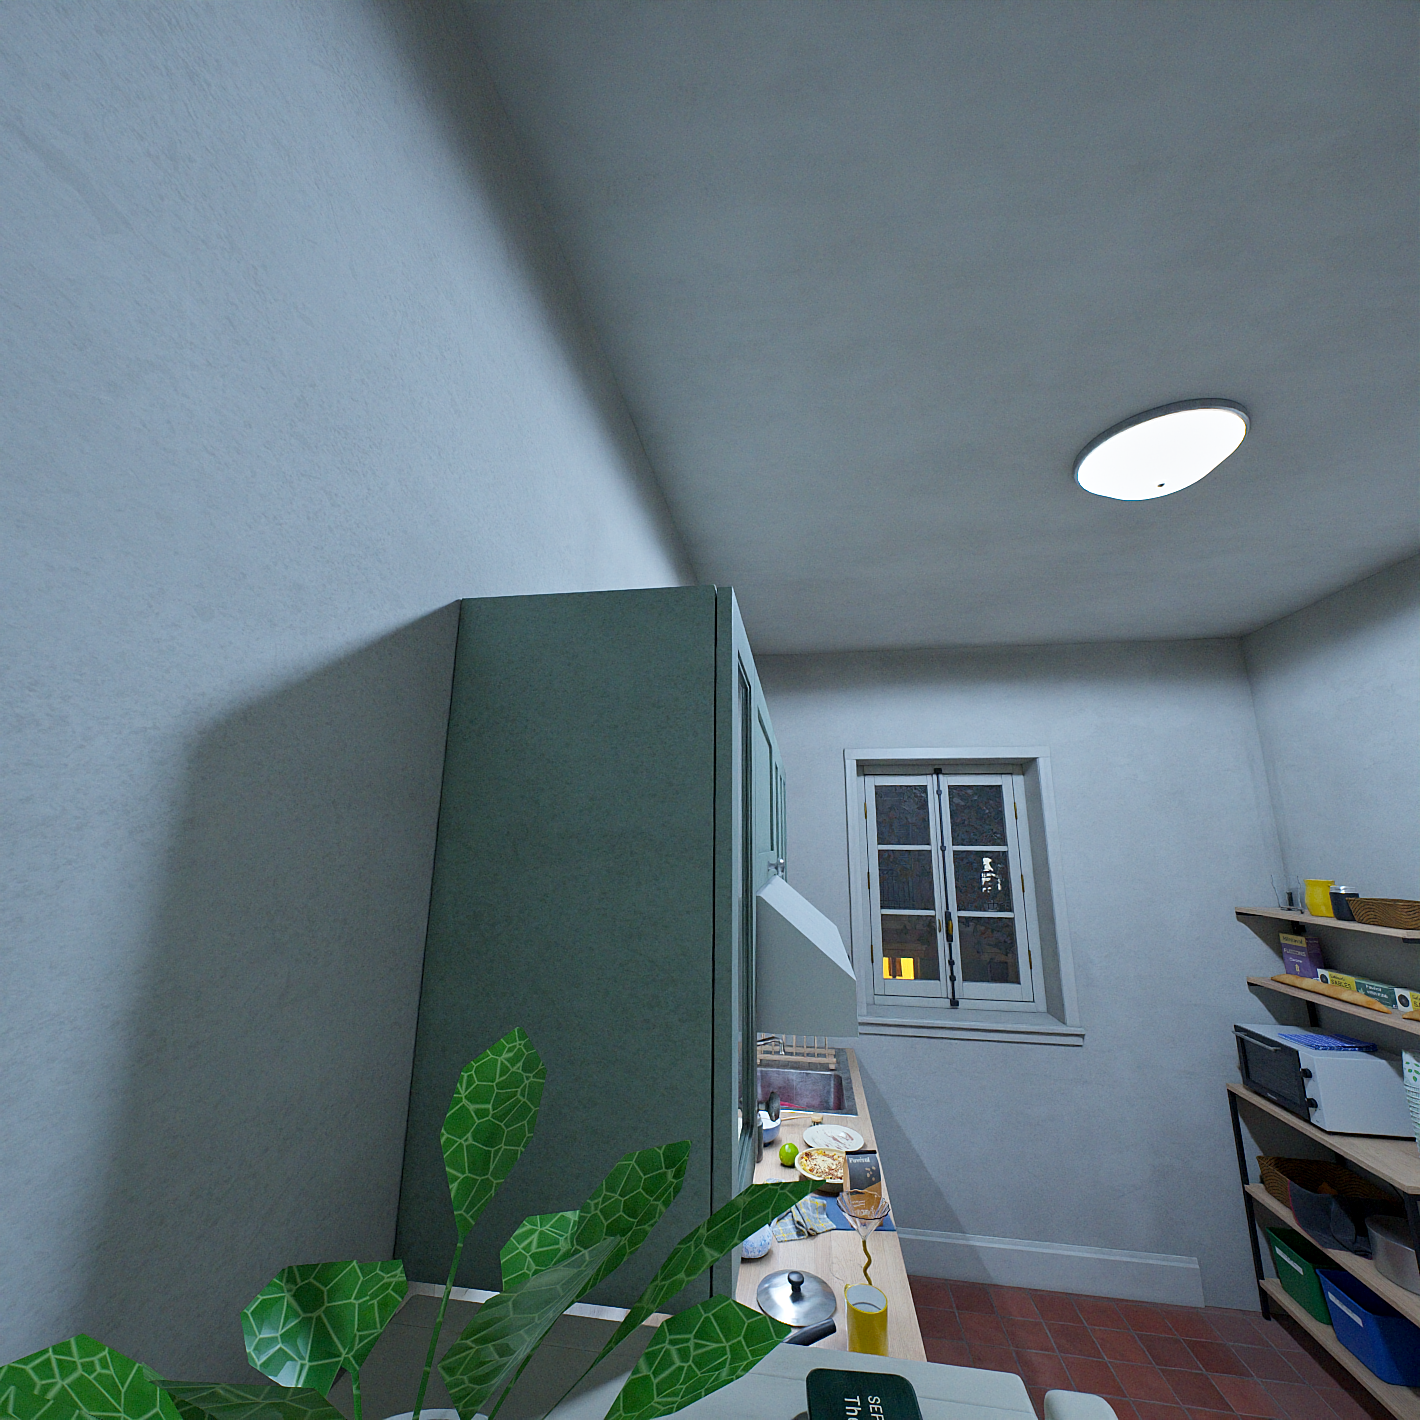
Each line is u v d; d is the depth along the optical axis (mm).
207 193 435
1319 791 2653
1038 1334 2407
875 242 1085
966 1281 2694
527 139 931
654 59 835
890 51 824
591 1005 619
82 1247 346
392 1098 604
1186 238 1073
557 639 713
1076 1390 2162
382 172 622
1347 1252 2162
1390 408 1481
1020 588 2538
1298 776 2764
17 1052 319
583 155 952
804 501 1909
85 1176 348
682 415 1530
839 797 3239
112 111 375
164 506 400
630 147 941
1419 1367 2024
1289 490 1824
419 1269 591
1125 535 2098
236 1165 439
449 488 729
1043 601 2671
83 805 351
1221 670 3086
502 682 712
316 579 525
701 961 612
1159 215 1034
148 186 395
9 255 324
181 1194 400
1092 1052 2820
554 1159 594
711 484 1823
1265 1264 2564
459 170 768
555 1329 534
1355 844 2485
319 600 527
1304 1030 2579
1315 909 2452
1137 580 2451
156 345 398
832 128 913
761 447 1651
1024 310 1220
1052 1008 3011
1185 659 3123
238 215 459
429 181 703
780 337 1291
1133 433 1525
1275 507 1916
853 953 3048
